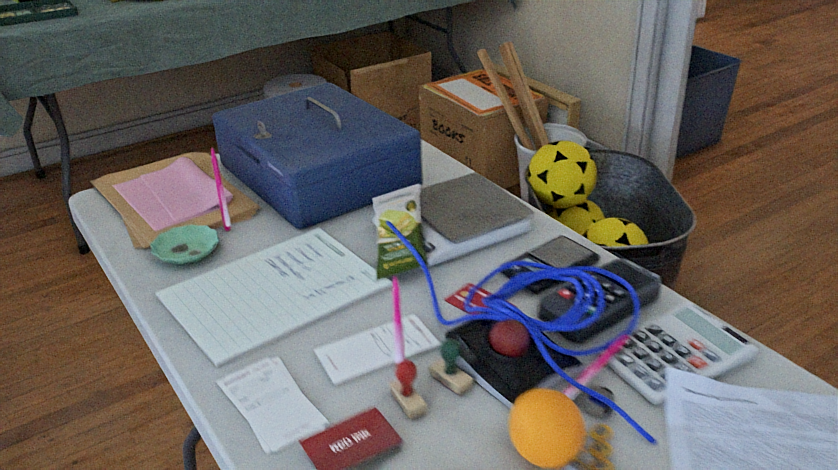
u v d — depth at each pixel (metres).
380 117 1.328
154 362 2.091
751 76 3.739
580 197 2.257
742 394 0.881
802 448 0.813
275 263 1.126
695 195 2.777
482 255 1.141
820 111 3.363
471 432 0.845
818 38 4.169
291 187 1.175
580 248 1.118
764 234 2.544
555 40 2.934
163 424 1.895
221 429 0.860
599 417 0.856
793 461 0.799
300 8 2.575
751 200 2.735
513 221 1.155
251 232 1.215
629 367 0.908
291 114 1.350
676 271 2.115
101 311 2.292
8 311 2.306
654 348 0.928
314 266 1.116
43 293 2.379
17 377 2.059
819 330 2.126
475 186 1.249
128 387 2.011
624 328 0.988
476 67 3.407
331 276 1.093
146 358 2.106
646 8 2.514
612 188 2.511
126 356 2.116
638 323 0.996
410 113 3.208
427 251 1.115
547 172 2.229
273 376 0.927
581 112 2.938
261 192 1.287
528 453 0.772
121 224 1.247
